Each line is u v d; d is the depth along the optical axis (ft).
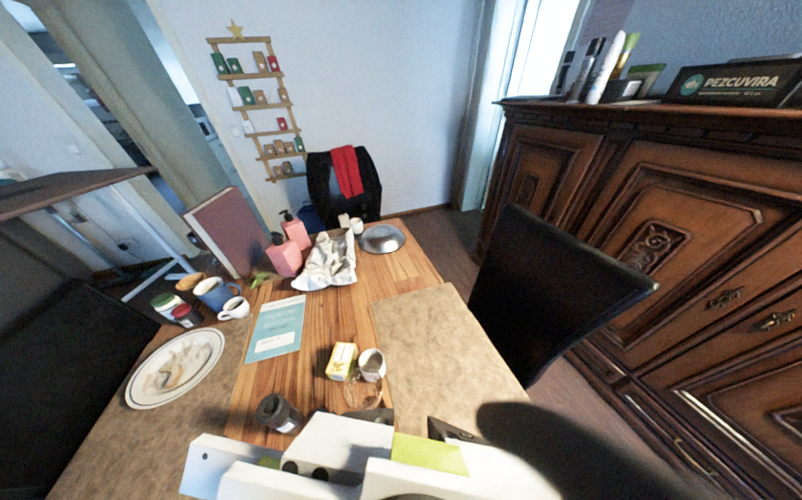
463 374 1.641
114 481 1.291
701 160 2.041
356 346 1.883
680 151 2.151
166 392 1.628
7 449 1.254
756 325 1.960
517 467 0.301
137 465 1.342
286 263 2.485
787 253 1.741
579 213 3.267
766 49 2.311
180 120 8.383
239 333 2.058
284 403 1.235
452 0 5.513
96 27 6.599
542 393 3.653
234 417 1.517
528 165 3.886
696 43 2.715
